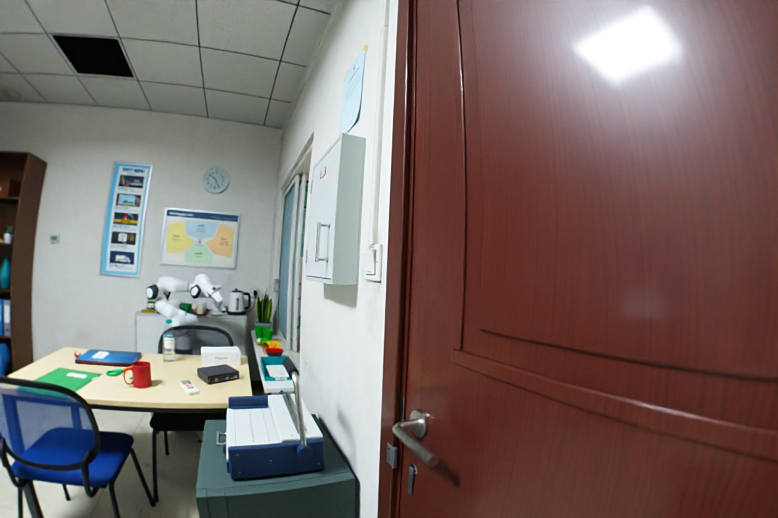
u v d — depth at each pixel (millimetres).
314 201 1071
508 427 353
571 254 302
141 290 2500
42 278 2024
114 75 1908
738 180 160
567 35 302
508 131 392
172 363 1373
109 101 2273
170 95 2356
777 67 121
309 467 738
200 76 2136
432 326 526
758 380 136
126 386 987
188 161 2768
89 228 2286
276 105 2708
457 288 471
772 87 128
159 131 2632
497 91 412
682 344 192
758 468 117
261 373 1588
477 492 377
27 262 1884
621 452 222
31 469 591
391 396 600
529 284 349
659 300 216
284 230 2662
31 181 1853
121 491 1077
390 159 726
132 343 2413
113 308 2356
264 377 1495
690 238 195
